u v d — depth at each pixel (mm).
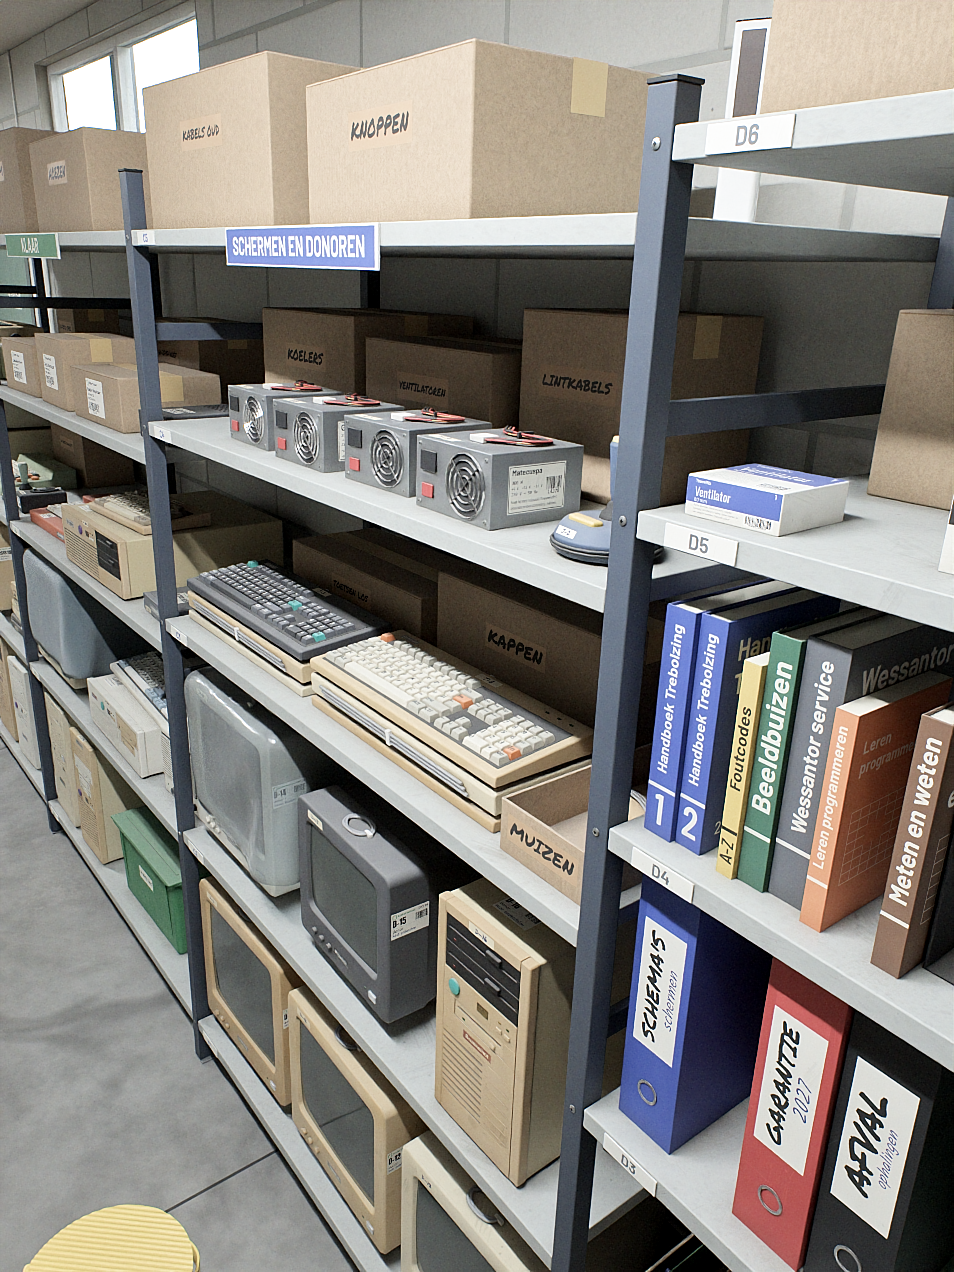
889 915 760
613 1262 1429
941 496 886
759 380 1332
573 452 1132
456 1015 1321
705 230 843
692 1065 1007
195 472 2989
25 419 3497
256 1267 1824
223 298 2605
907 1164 802
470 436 1145
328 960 1696
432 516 1149
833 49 664
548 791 1195
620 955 1278
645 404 820
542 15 1521
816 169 784
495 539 1058
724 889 871
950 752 698
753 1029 1069
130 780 2317
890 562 715
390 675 1434
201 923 2169
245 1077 2089
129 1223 1627
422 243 1023
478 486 1091
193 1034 2363
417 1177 1506
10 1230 1882
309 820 1595
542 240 881
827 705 782
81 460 3231
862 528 813
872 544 763
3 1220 1901
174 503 2310
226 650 1754
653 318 796
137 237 1640
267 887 1792
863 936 815
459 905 1271
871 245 992
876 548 752
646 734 1423
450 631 1610
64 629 2582
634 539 860
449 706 1334
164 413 1886
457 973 1297
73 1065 2264
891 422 910
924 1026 721
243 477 2720
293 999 1801
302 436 1399
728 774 908
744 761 845
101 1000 2464
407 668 1447
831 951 795
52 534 2669
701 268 1373
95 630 2619
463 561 1961
